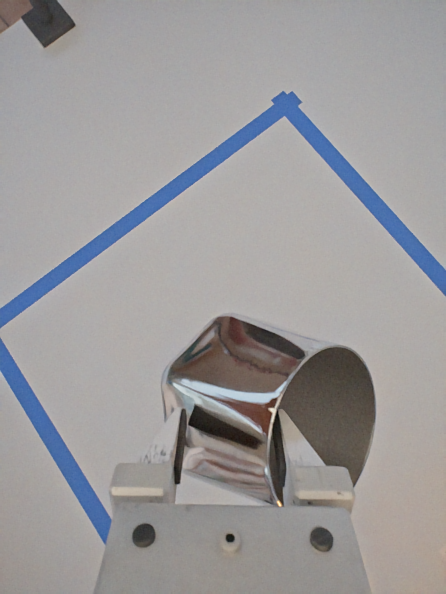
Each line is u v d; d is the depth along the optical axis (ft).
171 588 0.323
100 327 1.830
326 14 1.977
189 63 1.993
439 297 1.740
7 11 5.435
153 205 1.896
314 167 1.867
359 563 0.339
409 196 1.814
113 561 0.341
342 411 0.676
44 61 2.055
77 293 1.862
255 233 1.841
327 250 1.806
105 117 1.983
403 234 1.790
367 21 1.955
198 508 0.382
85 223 1.909
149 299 1.833
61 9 2.046
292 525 0.367
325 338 1.750
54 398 1.798
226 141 1.916
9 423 1.797
